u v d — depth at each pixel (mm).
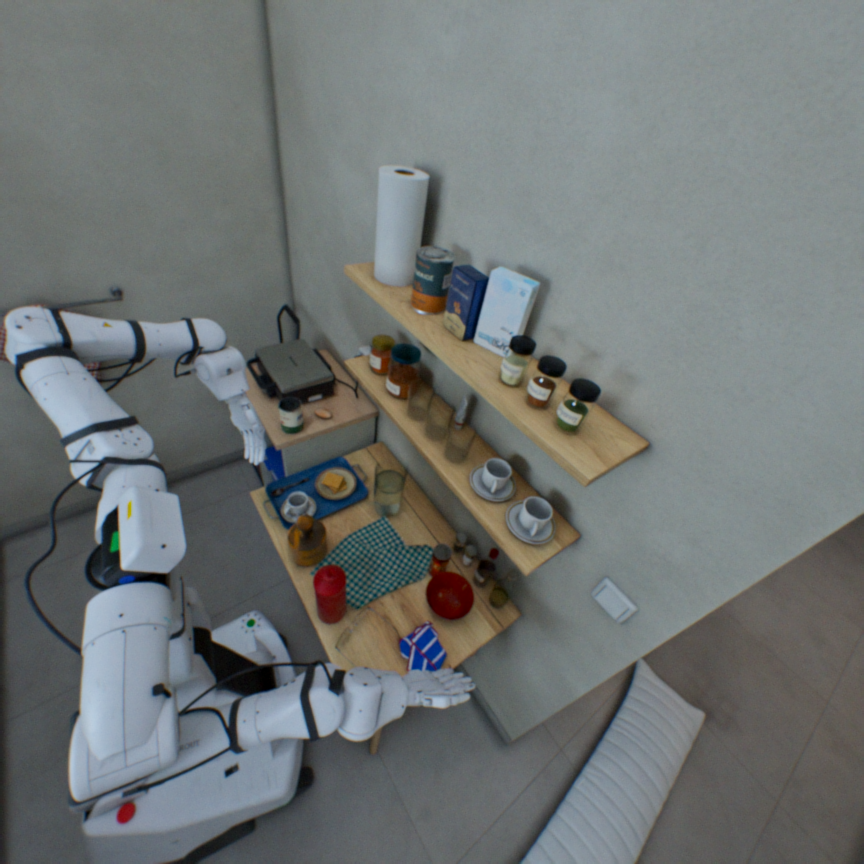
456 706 1641
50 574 1790
